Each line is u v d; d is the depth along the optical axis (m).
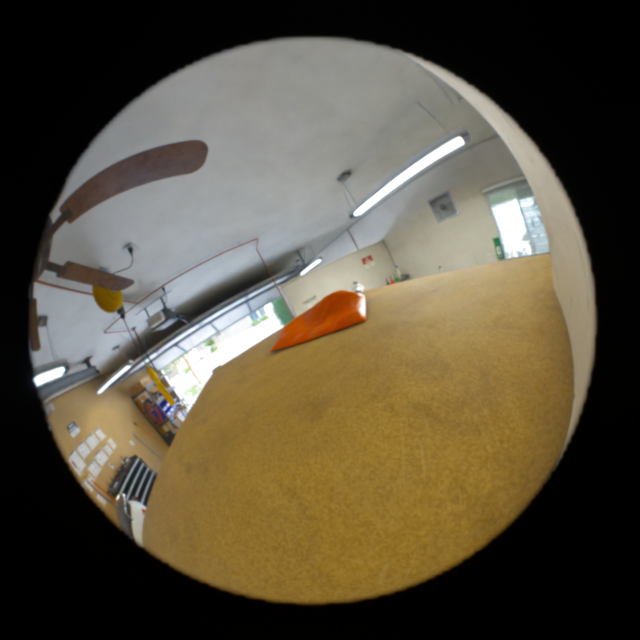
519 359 0.051
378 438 0.076
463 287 0.172
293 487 0.066
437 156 0.512
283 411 0.146
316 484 0.064
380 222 2.538
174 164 0.213
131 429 1.656
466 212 1.296
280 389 0.191
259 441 0.116
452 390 0.074
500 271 0.137
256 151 0.550
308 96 0.288
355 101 0.341
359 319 0.269
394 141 0.731
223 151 0.450
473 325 0.106
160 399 2.672
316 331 0.323
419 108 0.330
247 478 0.080
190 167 0.261
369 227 2.797
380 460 0.063
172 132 0.201
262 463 0.091
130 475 0.755
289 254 3.140
